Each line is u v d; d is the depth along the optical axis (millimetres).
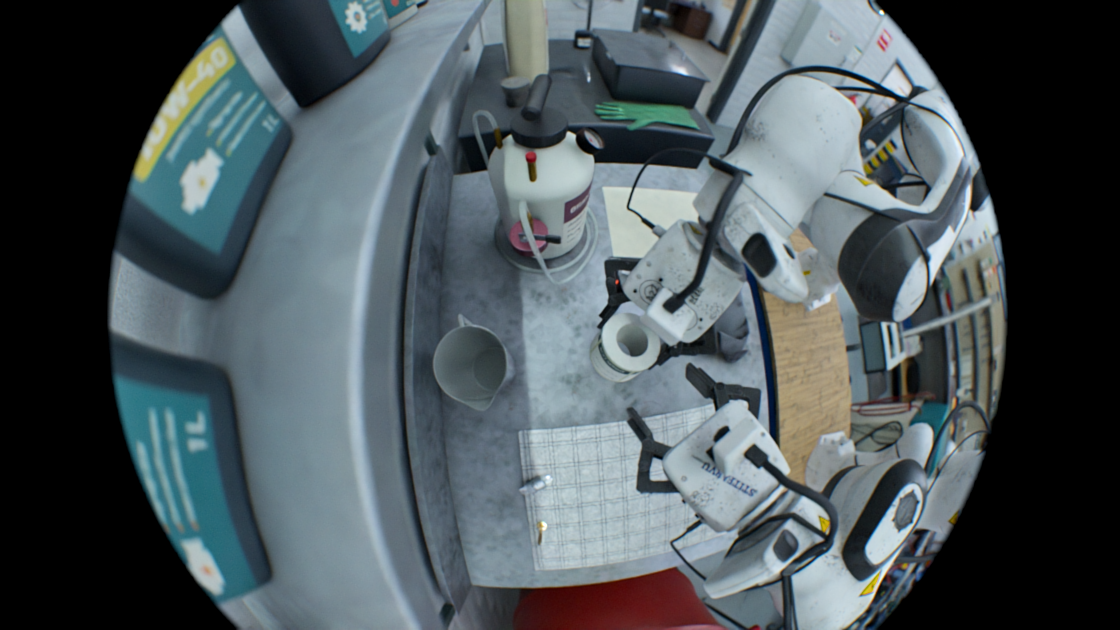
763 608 862
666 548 421
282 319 54
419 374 423
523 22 432
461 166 872
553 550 425
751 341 538
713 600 977
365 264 58
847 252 120
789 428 499
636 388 514
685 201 625
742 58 1175
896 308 85
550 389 513
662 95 633
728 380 517
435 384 483
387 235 68
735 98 1604
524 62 572
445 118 664
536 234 353
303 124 81
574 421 498
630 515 446
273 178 70
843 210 119
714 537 424
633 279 272
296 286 56
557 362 525
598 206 613
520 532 438
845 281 131
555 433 490
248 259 59
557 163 342
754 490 158
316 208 63
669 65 549
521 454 479
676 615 297
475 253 580
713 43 2661
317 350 52
